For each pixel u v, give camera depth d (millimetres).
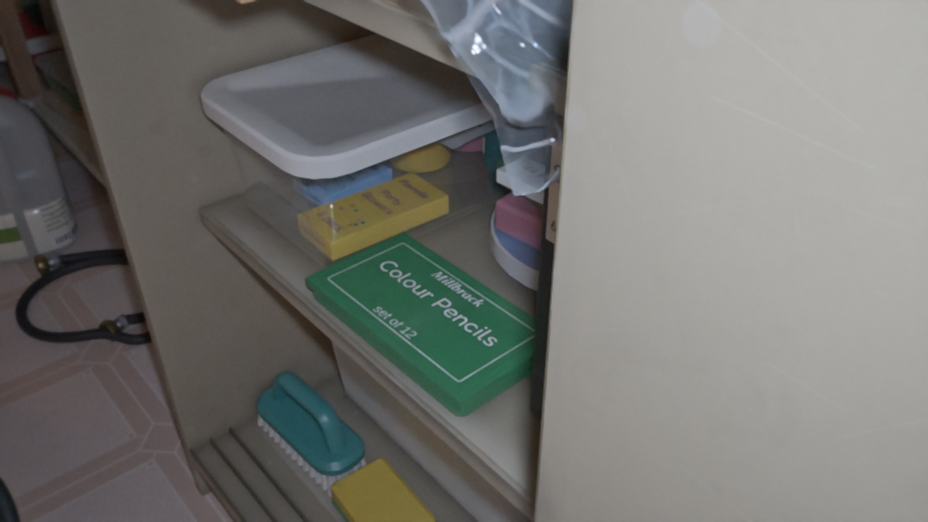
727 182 212
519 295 676
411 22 407
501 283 690
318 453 874
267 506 868
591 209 257
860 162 182
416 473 905
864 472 214
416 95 712
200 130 757
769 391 229
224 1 717
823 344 209
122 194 734
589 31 229
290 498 877
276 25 760
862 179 183
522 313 621
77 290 1312
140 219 757
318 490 886
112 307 1275
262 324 914
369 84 732
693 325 242
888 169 178
